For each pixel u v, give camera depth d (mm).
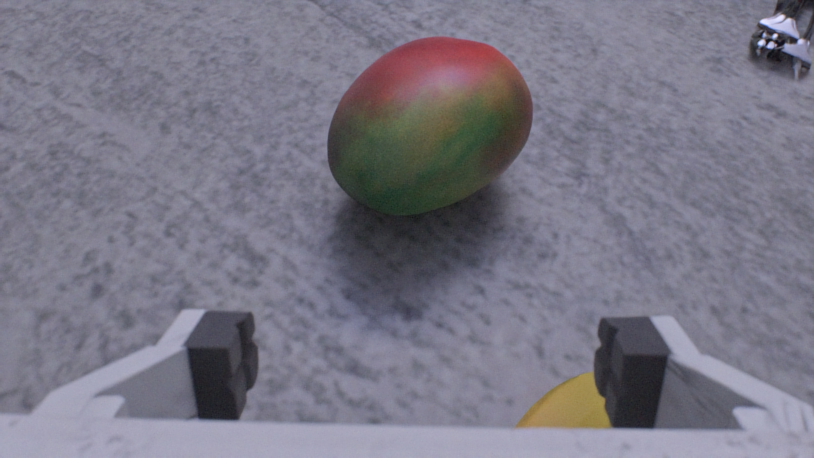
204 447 78
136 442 79
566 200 365
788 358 298
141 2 510
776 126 404
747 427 92
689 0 502
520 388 291
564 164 384
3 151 398
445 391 290
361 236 350
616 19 485
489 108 302
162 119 416
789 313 314
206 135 405
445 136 294
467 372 296
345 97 324
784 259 336
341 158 306
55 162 391
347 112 312
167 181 379
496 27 479
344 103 320
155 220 359
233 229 354
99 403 98
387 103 299
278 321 315
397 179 293
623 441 79
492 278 330
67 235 353
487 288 326
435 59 310
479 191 370
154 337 310
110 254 344
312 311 319
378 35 474
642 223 353
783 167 380
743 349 302
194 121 414
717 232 348
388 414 283
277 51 463
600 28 477
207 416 123
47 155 395
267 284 330
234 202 367
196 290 328
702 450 77
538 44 465
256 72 447
